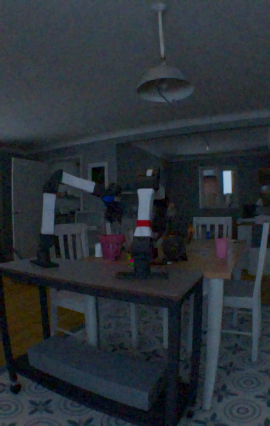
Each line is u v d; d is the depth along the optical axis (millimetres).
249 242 4086
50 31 1757
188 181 6994
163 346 1799
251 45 1914
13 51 1962
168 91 1681
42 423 993
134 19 1677
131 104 3366
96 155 4857
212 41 1924
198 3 1466
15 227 4702
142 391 891
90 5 1499
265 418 932
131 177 5165
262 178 4724
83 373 1028
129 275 984
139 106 3441
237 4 1421
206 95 3053
